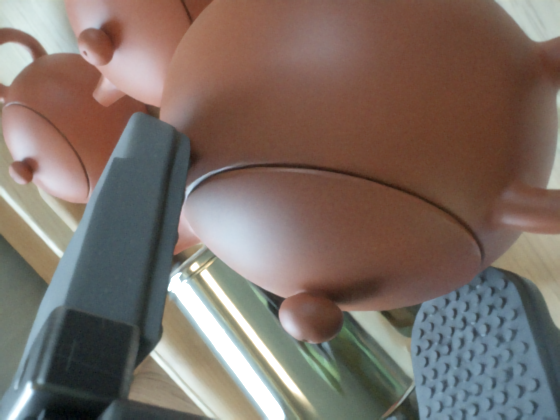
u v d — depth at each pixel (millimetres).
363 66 91
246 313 237
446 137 93
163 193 88
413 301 120
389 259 103
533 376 117
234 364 251
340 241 101
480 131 94
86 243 76
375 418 235
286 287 118
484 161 96
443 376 139
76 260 76
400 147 92
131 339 70
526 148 100
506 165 98
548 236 229
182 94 110
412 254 103
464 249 105
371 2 94
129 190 85
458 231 101
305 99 93
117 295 73
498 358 127
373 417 235
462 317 141
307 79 93
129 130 98
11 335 691
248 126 98
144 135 94
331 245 102
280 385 241
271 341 237
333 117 92
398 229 98
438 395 139
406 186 95
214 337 251
